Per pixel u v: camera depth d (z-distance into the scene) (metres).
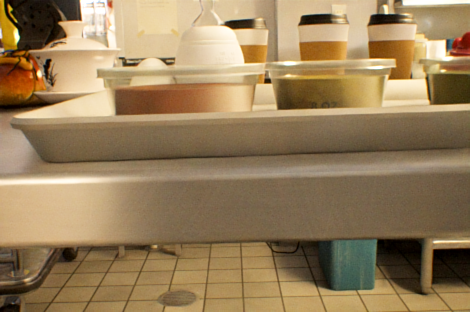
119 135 0.290
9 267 1.789
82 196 0.273
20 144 0.375
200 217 0.275
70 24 0.613
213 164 0.283
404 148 0.306
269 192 0.272
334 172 0.271
